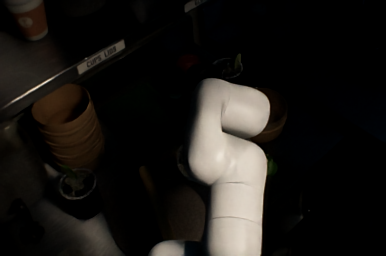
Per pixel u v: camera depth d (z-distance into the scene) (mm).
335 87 1319
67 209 1092
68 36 905
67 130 1028
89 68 871
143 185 1114
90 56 858
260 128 701
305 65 1392
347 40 1463
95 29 915
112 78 1327
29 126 1201
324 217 1583
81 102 1133
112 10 957
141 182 1111
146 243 1007
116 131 1255
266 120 704
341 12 1571
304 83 1338
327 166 1411
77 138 1057
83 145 1081
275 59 1419
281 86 1368
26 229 943
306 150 1170
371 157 1237
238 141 654
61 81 840
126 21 926
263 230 1447
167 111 1277
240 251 574
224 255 574
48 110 1119
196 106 677
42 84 813
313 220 1650
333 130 1209
